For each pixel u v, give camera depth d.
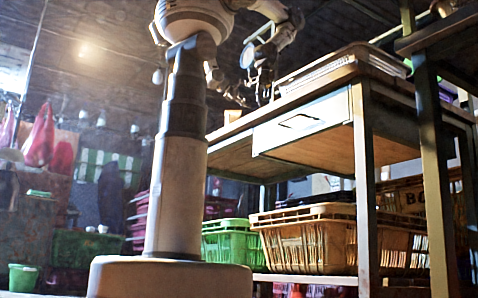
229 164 2.039
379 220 1.145
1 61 4.014
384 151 1.336
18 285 2.754
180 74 1.182
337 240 1.070
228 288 0.938
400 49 0.957
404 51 0.960
